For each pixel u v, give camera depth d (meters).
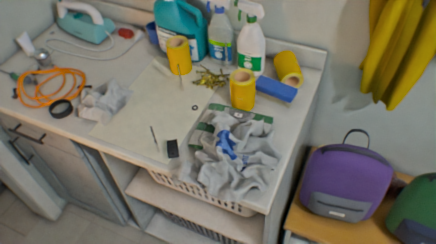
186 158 1.014
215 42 1.214
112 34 1.449
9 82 1.282
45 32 1.486
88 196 1.652
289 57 1.166
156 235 1.691
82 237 1.815
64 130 1.112
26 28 1.418
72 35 1.448
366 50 1.121
